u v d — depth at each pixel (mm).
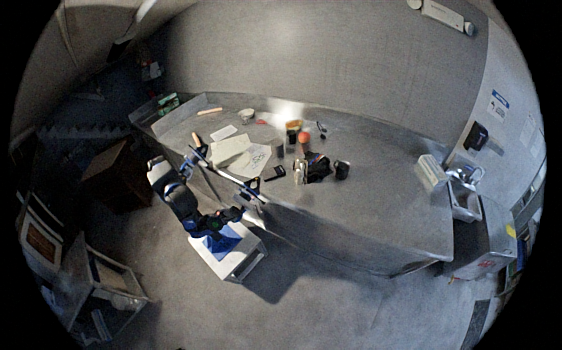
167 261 1321
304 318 942
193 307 996
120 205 1712
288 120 1266
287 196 810
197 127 1417
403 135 933
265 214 1147
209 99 1765
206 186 1507
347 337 736
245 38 1069
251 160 1020
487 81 287
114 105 2693
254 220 1485
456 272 587
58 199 910
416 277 957
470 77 388
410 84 718
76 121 1730
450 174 811
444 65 489
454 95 545
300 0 694
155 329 708
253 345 765
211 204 1866
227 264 949
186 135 1337
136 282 887
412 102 779
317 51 914
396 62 688
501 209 400
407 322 648
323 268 1261
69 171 1739
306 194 808
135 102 3254
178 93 2035
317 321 906
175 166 1749
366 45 725
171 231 1595
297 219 934
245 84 1407
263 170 951
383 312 824
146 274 1164
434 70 557
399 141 979
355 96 996
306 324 898
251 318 964
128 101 3045
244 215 1537
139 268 1198
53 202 740
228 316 968
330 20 720
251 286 1188
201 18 1053
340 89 1022
